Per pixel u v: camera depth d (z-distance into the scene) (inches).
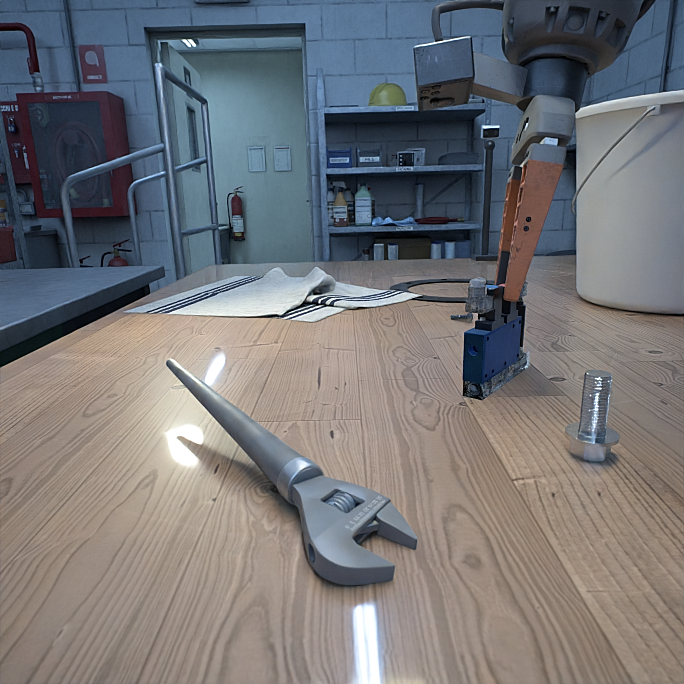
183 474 12.89
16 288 38.81
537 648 7.69
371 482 12.29
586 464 12.84
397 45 127.36
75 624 8.36
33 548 10.25
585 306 30.50
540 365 20.29
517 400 16.92
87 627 8.30
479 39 127.21
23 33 125.74
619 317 27.63
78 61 127.50
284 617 8.39
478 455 13.42
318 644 7.86
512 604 8.52
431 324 27.24
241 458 13.61
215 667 7.52
